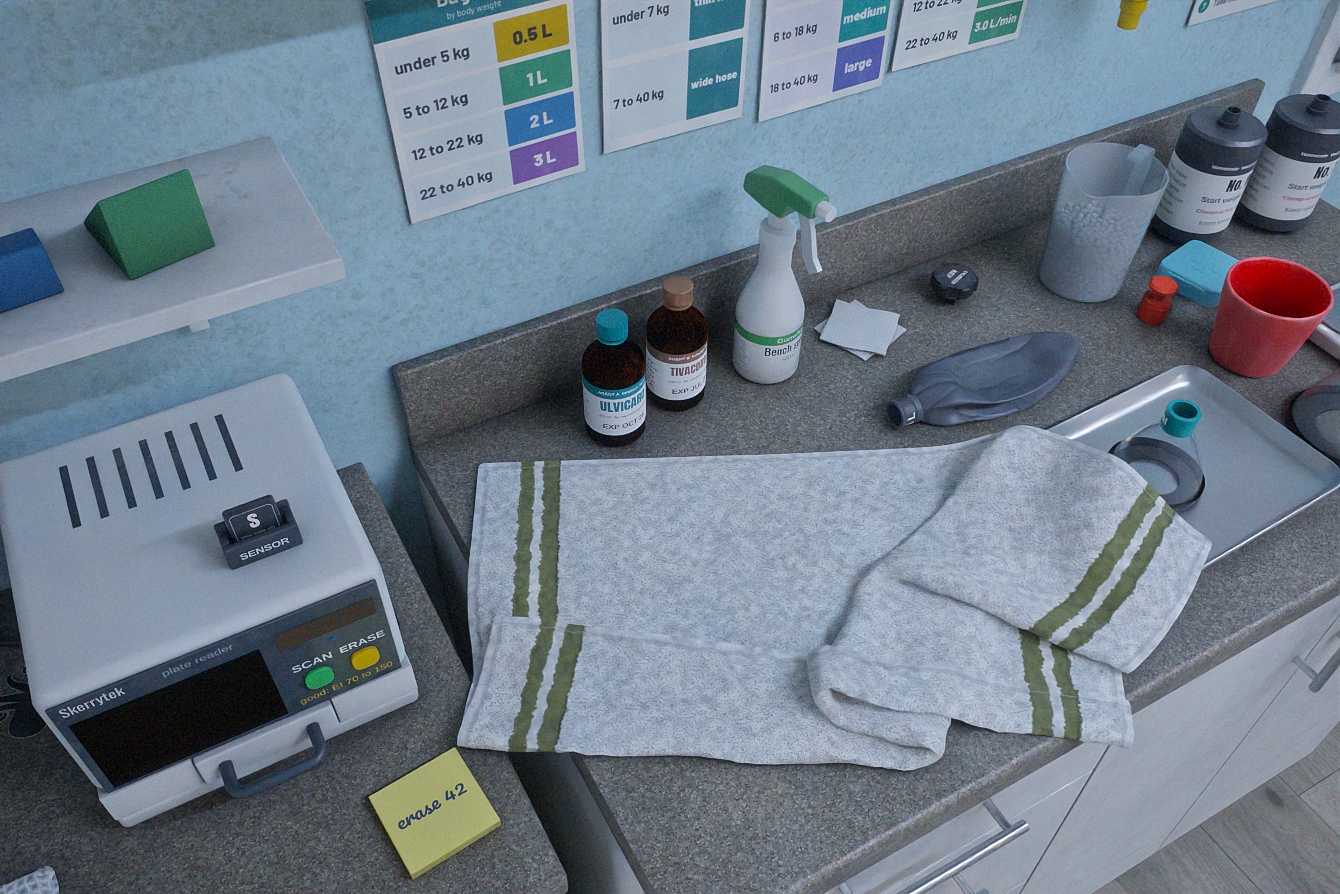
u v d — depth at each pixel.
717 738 0.889
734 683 0.928
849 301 1.294
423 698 0.938
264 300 0.744
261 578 0.788
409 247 0.992
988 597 0.963
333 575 0.791
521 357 1.118
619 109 1.000
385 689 0.891
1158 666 0.951
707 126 1.069
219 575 0.790
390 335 1.045
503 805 0.872
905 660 0.926
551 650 0.948
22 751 0.902
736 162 1.118
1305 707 1.492
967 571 0.991
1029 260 1.350
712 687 0.925
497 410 1.151
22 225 0.776
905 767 0.877
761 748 0.883
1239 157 1.267
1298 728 1.574
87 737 0.755
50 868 0.822
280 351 0.996
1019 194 1.349
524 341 1.106
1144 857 1.647
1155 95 1.388
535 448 1.127
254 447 0.877
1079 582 0.992
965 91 1.214
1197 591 1.006
